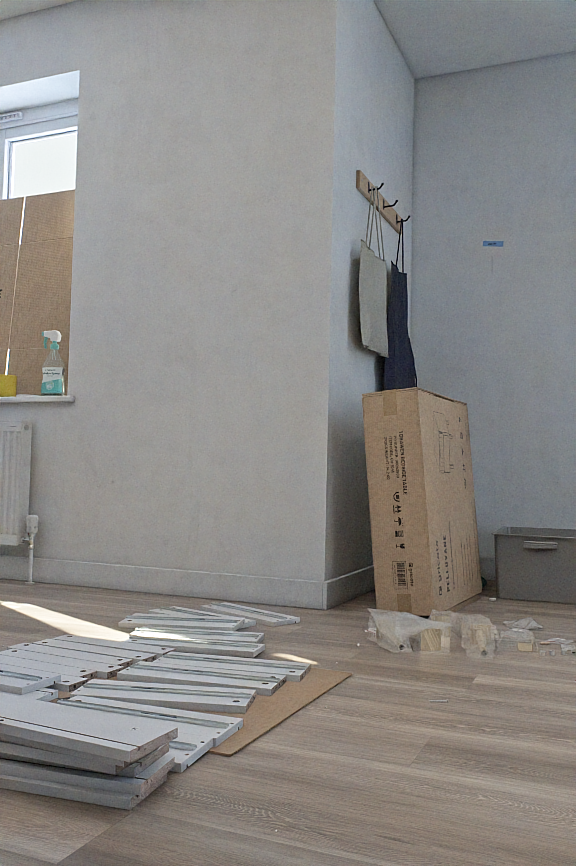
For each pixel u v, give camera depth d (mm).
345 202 2929
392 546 2635
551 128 3615
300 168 2855
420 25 3417
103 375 3144
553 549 2996
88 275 3199
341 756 1323
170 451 3005
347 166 2948
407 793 1176
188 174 3039
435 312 3781
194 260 3008
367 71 3172
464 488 3022
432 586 2565
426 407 2689
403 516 2623
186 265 3021
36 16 3377
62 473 3198
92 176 3217
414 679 1830
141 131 3134
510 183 3674
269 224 2892
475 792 1186
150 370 3059
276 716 1513
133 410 3080
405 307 3578
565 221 3570
